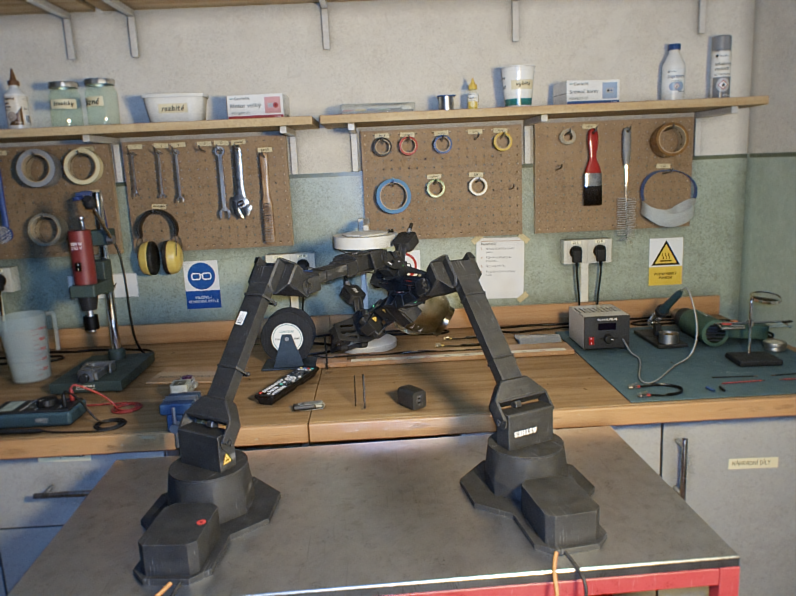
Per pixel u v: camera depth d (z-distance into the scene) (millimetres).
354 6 1932
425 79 1977
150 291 2069
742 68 2002
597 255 2029
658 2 1958
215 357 1880
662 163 2023
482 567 909
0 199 1944
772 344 1684
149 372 1765
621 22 1965
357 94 1979
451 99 1811
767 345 1694
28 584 918
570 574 896
